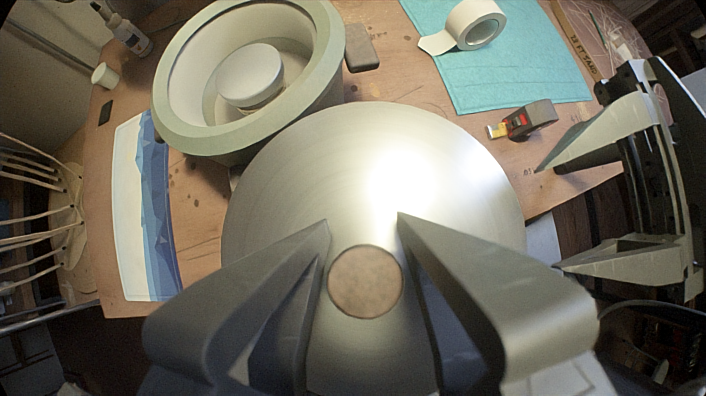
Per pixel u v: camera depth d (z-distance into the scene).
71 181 0.405
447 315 0.060
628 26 0.300
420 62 0.281
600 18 0.293
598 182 0.278
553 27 0.297
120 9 0.239
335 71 0.137
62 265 0.363
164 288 0.251
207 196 0.264
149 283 0.251
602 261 0.067
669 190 0.053
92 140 0.264
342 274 0.079
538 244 0.436
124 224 0.255
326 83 0.136
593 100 0.291
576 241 1.184
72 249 0.392
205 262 0.258
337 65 0.137
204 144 0.128
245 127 0.127
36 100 0.257
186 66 0.152
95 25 0.230
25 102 0.235
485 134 0.276
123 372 1.036
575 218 1.194
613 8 0.302
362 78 0.277
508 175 0.273
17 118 0.245
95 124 0.266
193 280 0.256
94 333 1.048
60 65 0.242
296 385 0.054
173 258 0.255
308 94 0.133
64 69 0.257
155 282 0.251
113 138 0.265
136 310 0.248
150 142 0.264
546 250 0.435
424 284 0.069
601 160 0.183
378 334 0.101
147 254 0.253
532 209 0.271
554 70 0.287
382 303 0.077
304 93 0.131
